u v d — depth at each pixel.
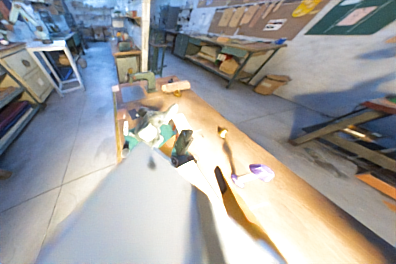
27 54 1.826
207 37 3.068
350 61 1.766
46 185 1.131
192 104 0.846
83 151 1.372
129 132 0.612
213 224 0.055
